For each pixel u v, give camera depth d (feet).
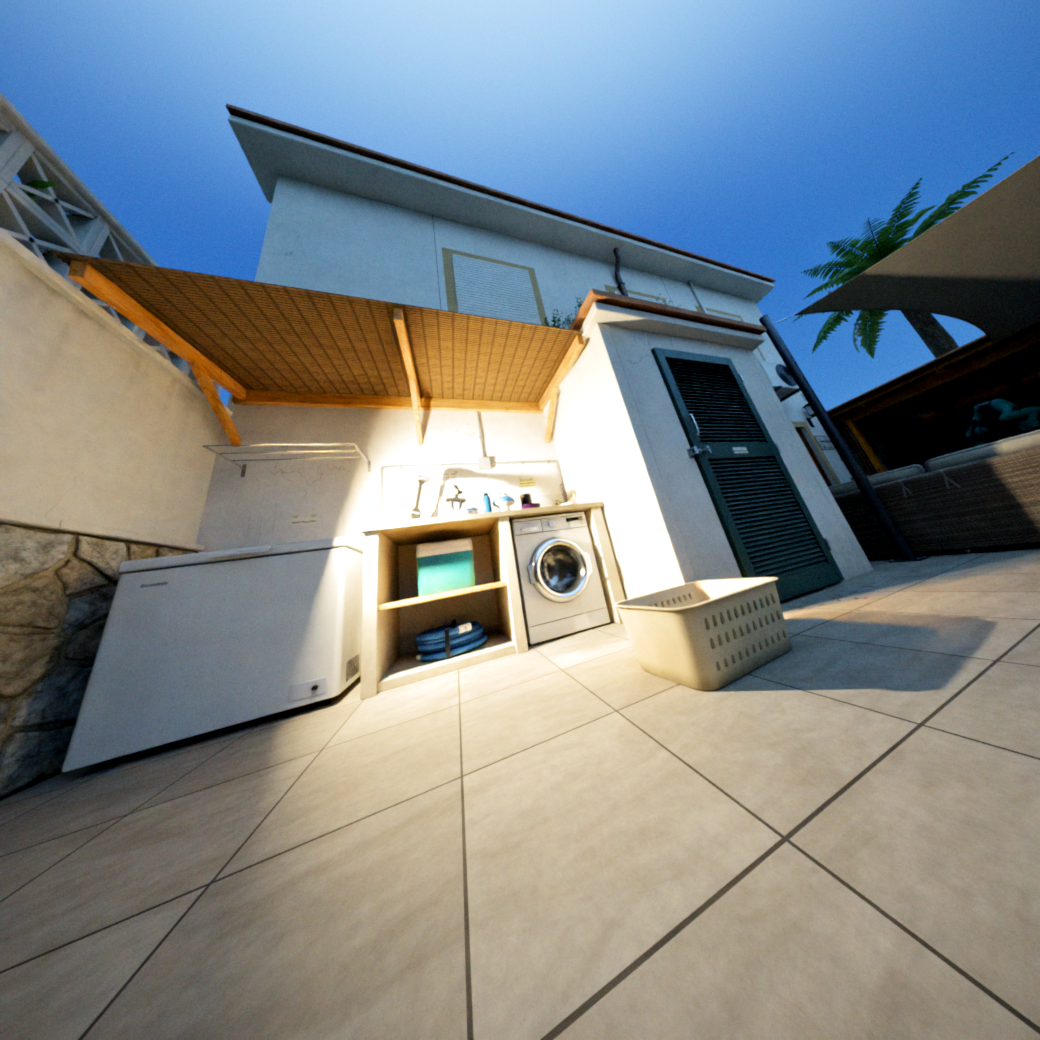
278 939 1.235
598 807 1.594
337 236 10.117
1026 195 6.391
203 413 6.279
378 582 4.932
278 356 6.217
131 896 1.593
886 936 0.911
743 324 7.989
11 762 3.203
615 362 6.254
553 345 7.145
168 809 2.363
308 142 9.812
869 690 2.176
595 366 6.787
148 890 1.611
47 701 3.527
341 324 5.651
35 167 3.997
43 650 3.511
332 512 6.843
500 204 12.303
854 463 7.636
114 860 1.896
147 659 3.768
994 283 8.586
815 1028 0.770
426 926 1.179
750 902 1.059
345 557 4.951
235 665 4.003
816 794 1.429
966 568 5.142
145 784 2.874
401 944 1.134
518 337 6.695
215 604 4.169
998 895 0.955
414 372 7.192
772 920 0.999
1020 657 2.229
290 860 1.631
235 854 1.752
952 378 12.744
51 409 3.839
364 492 7.236
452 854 1.478
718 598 2.831
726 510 5.497
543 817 1.597
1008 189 6.264
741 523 5.591
